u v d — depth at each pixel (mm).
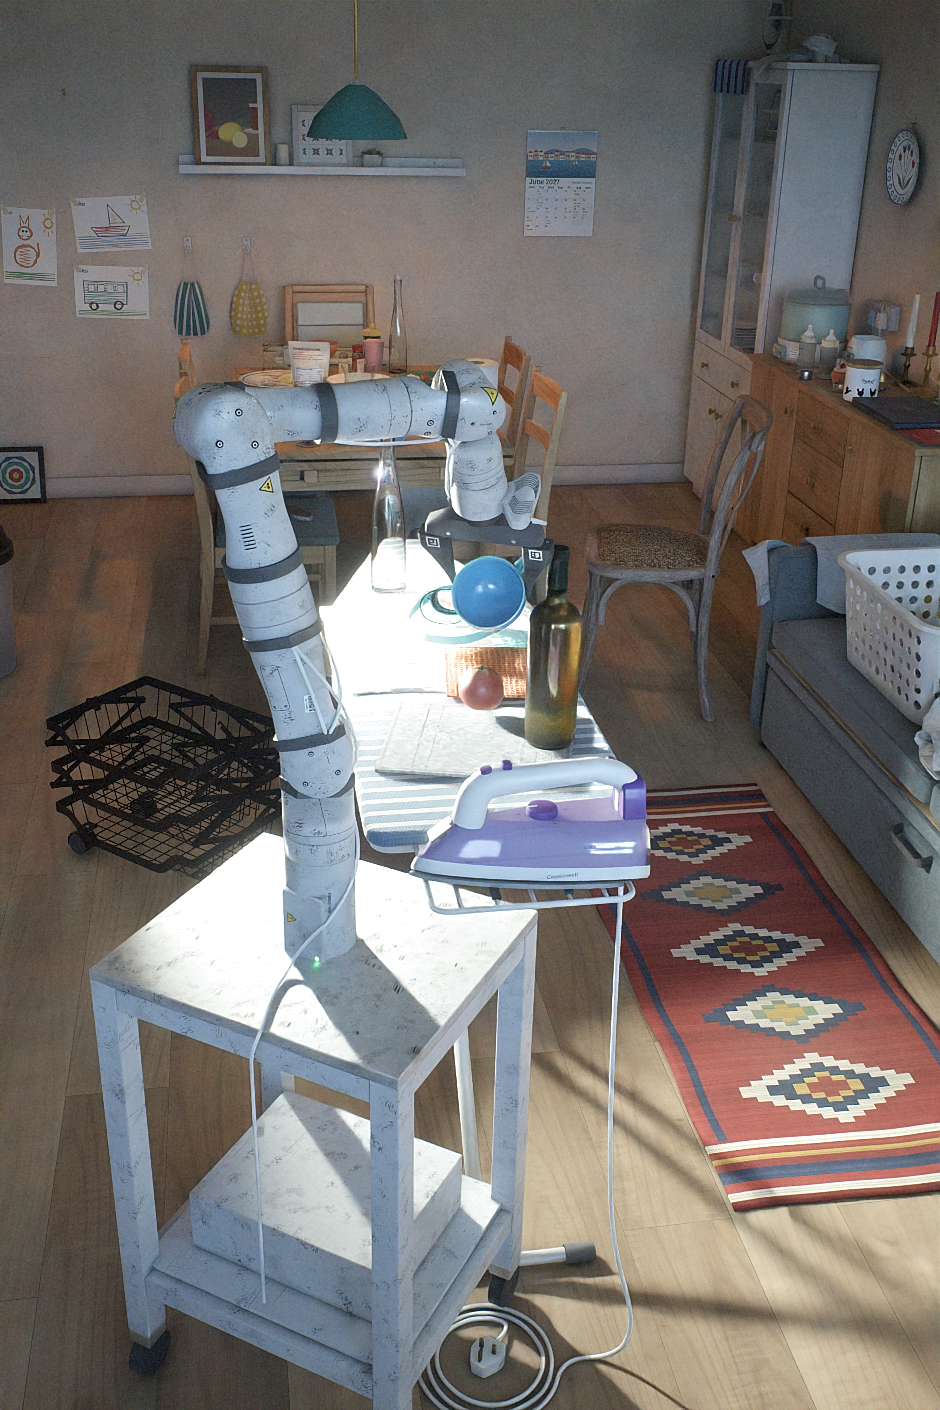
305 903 1807
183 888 3329
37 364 5901
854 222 5279
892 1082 2745
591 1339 2188
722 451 4296
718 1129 2614
